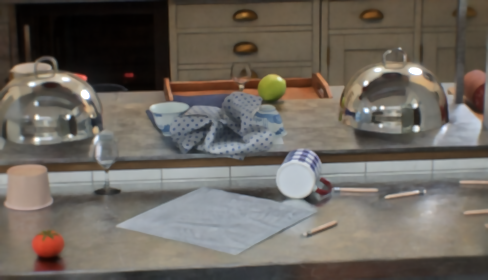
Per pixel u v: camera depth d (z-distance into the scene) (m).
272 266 2.324
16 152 2.783
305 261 2.330
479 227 2.492
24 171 2.647
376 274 2.346
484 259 2.356
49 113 2.836
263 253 2.368
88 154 2.765
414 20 5.259
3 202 2.653
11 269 2.301
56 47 5.263
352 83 2.981
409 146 2.806
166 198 2.670
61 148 2.810
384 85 2.918
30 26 5.155
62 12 5.150
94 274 2.298
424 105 2.913
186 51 5.211
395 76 2.930
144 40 5.298
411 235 2.452
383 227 2.495
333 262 2.332
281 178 2.660
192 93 3.488
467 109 3.100
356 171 2.823
